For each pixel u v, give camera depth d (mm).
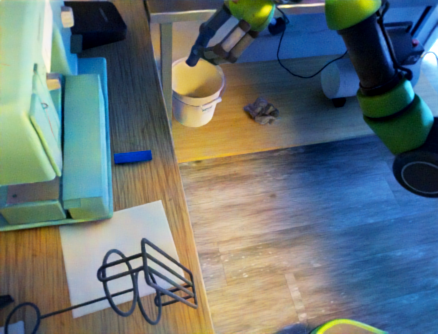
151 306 594
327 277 1568
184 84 1713
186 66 1643
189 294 566
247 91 1838
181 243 652
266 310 1474
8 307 572
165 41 1056
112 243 639
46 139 454
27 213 580
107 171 689
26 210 573
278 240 1630
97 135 640
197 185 1726
